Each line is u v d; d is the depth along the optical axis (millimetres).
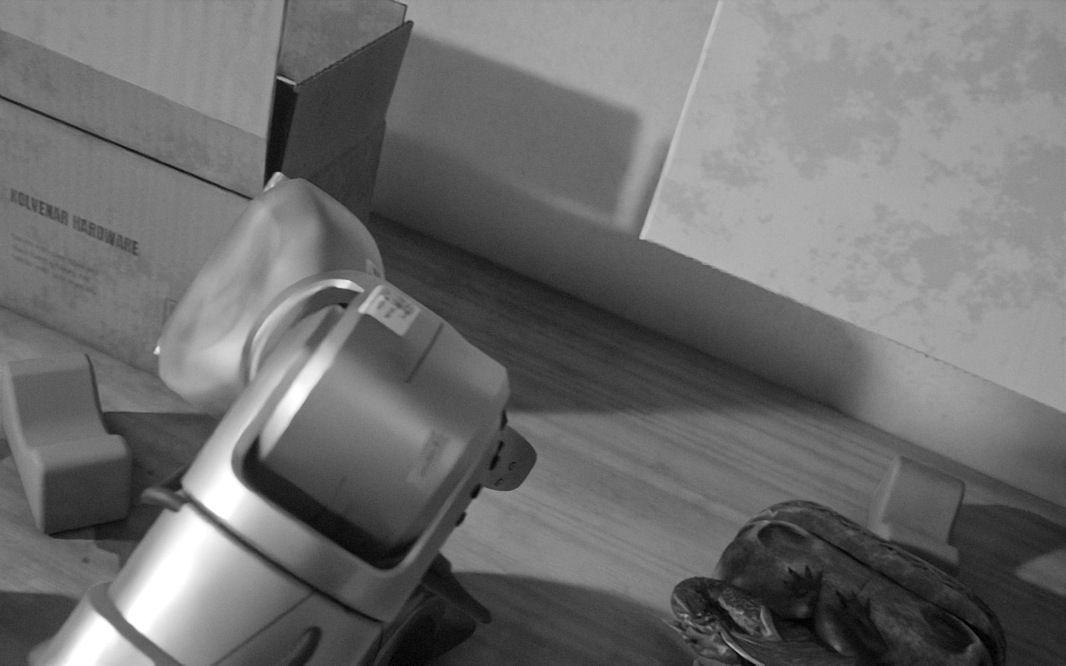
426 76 939
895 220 359
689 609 594
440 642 617
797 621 603
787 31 346
